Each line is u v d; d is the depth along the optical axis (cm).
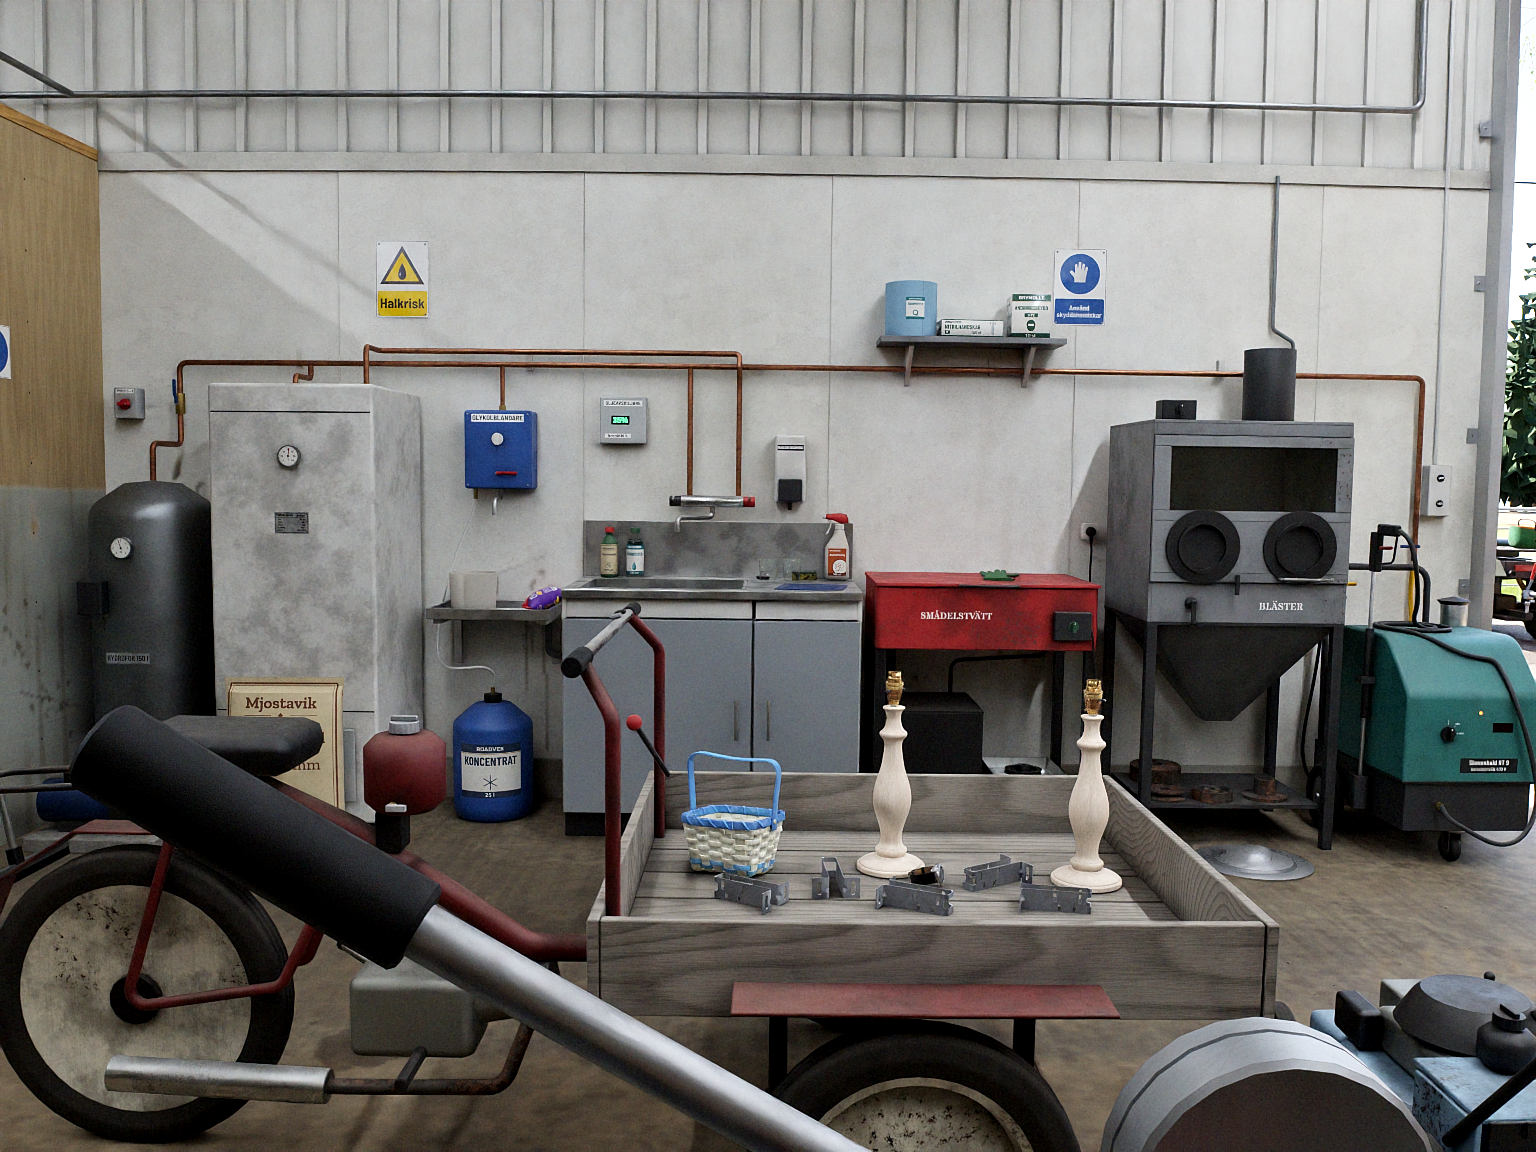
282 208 478.9
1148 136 479.0
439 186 478.3
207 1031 233.8
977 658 480.0
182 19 474.5
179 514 447.2
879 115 478.2
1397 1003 249.7
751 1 473.0
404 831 231.1
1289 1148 32.7
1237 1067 32.8
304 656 431.0
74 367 463.8
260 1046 231.9
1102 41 475.9
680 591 431.3
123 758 36.9
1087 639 432.0
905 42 475.7
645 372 484.4
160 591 444.7
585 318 482.6
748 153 479.3
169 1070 221.7
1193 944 184.9
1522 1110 199.1
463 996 227.9
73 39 474.9
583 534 489.8
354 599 429.4
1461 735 411.8
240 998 232.6
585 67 476.4
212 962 232.7
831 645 433.8
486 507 488.7
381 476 433.9
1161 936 184.8
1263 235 480.4
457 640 490.0
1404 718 412.6
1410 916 369.6
